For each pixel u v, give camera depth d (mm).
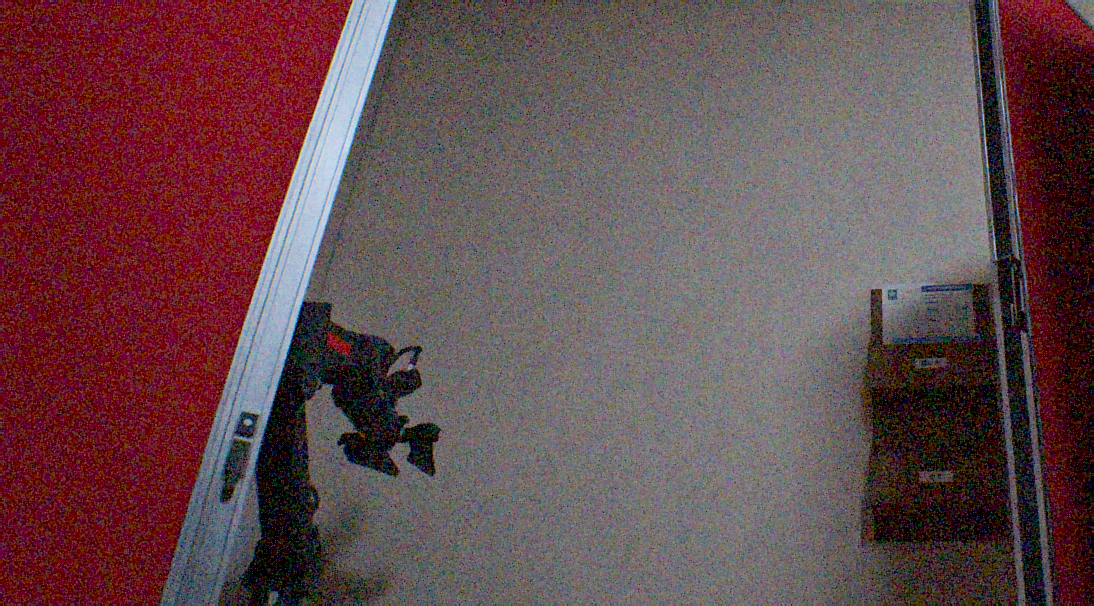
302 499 1323
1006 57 1371
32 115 1125
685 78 2266
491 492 1818
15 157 1096
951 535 1647
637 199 2110
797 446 1777
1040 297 1196
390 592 1746
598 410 1871
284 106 1269
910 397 1763
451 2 2512
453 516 1805
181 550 994
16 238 1059
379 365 1562
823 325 1892
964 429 1736
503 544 1764
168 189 1158
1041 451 1068
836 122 2137
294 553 1320
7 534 937
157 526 995
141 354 1064
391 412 1607
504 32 2429
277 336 1140
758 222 2034
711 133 2172
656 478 1785
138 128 1174
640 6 2406
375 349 1539
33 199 1085
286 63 1297
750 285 1961
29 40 1162
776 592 1652
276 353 1131
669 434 1825
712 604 1657
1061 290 1245
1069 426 1138
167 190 1157
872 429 1772
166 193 1155
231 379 1093
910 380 1738
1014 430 1093
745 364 1874
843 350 1859
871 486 1653
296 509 1294
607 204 2115
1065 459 1105
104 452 1004
